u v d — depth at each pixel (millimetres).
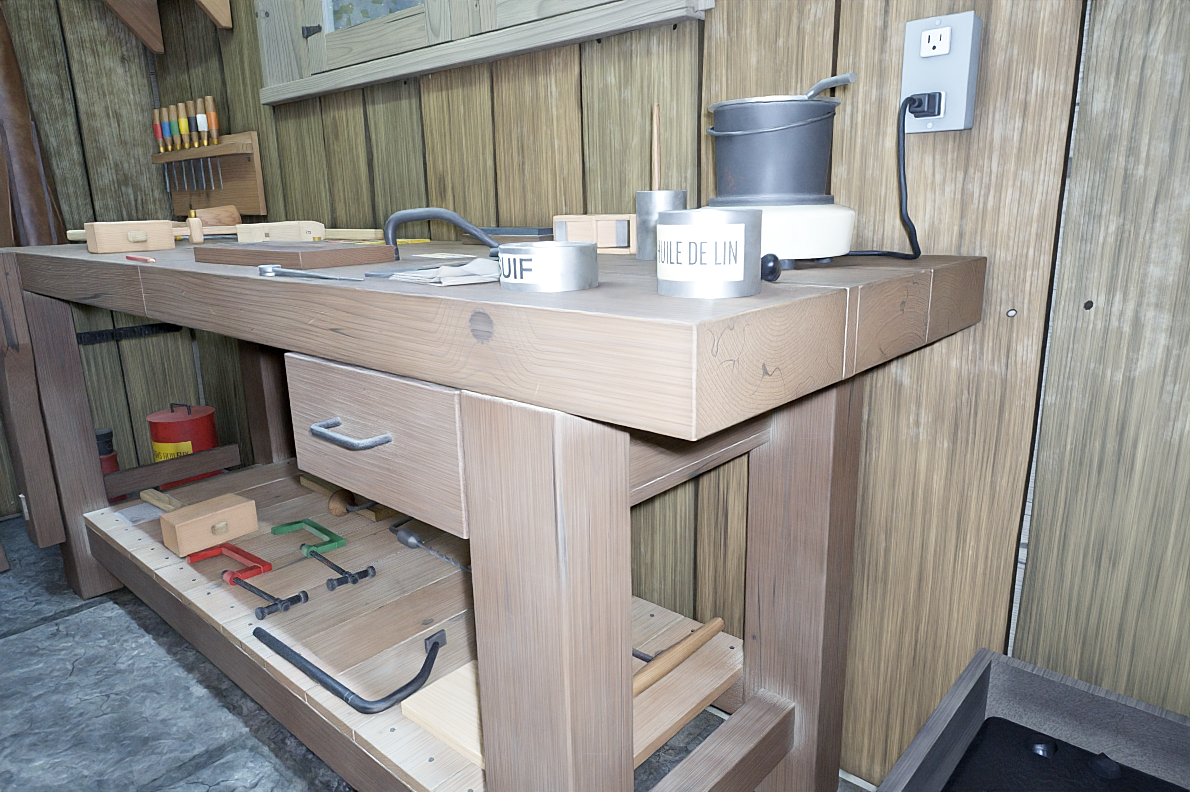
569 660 690
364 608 1425
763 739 1099
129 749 1398
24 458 1802
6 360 1714
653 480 906
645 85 1288
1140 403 912
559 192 1468
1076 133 904
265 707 1315
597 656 720
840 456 1067
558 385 623
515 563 708
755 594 1178
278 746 1400
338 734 1134
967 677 986
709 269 638
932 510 1102
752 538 1161
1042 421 989
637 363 563
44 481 1840
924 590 1134
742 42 1158
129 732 1444
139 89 2571
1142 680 969
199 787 1304
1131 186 877
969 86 936
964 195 994
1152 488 921
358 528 1778
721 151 901
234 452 2213
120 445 2686
